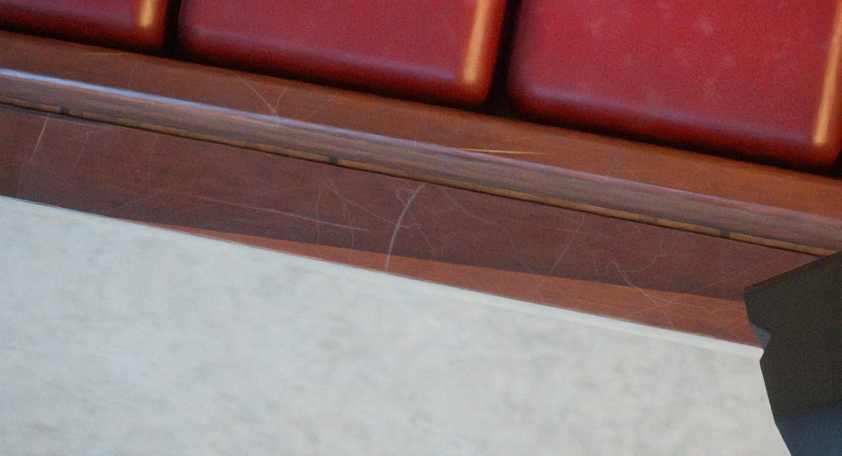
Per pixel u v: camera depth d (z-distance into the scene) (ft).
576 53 2.554
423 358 2.893
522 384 2.858
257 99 2.562
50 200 3.032
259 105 2.561
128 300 2.998
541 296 2.855
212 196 2.976
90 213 3.016
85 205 3.018
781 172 2.412
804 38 2.487
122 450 2.978
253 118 2.565
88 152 3.025
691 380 2.807
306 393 2.925
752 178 2.417
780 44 2.494
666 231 2.825
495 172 2.592
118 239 3.011
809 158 2.504
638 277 2.828
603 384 2.833
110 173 3.014
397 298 2.909
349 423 2.907
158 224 2.990
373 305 2.916
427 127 2.510
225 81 2.574
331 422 2.913
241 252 2.967
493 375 2.868
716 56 2.512
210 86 2.577
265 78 2.566
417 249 2.901
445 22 2.594
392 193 2.917
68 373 3.008
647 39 2.533
